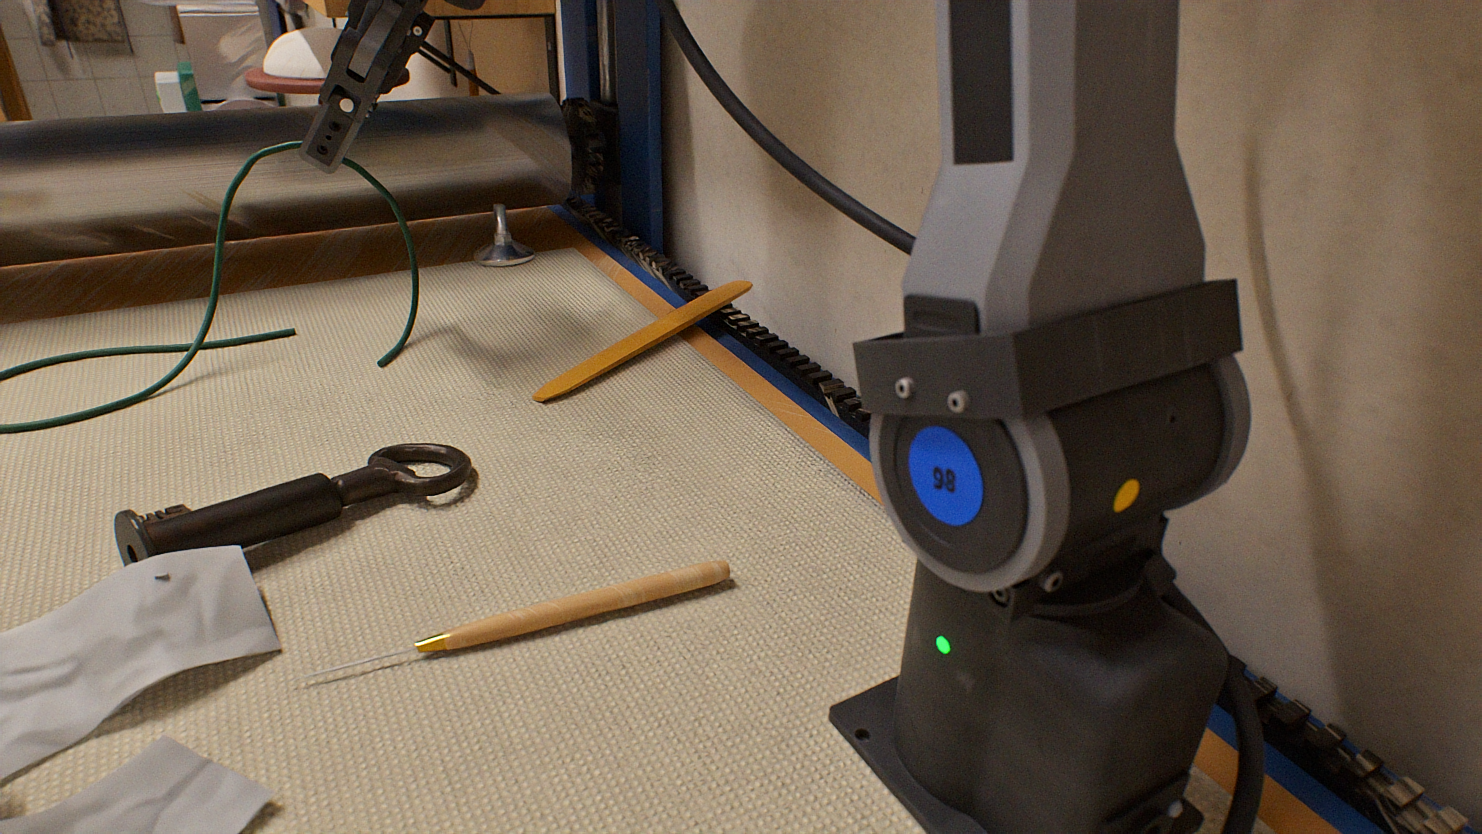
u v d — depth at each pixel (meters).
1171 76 0.218
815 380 0.549
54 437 0.474
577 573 0.392
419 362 0.568
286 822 0.283
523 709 0.325
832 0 0.543
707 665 0.346
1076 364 0.214
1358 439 0.332
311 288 0.669
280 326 0.608
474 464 0.466
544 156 0.771
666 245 0.828
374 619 0.364
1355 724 0.356
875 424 0.255
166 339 0.586
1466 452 0.303
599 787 0.297
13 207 0.613
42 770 0.298
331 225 0.731
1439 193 0.294
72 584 0.378
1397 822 0.292
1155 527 0.264
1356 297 0.322
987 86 0.213
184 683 0.332
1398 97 0.298
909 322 0.231
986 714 0.265
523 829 0.283
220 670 0.338
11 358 0.556
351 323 0.616
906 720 0.295
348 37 0.462
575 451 0.480
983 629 0.253
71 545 0.400
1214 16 0.345
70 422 0.488
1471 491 0.304
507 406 0.521
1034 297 0.209
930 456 0.237
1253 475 0.371
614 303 0.660
